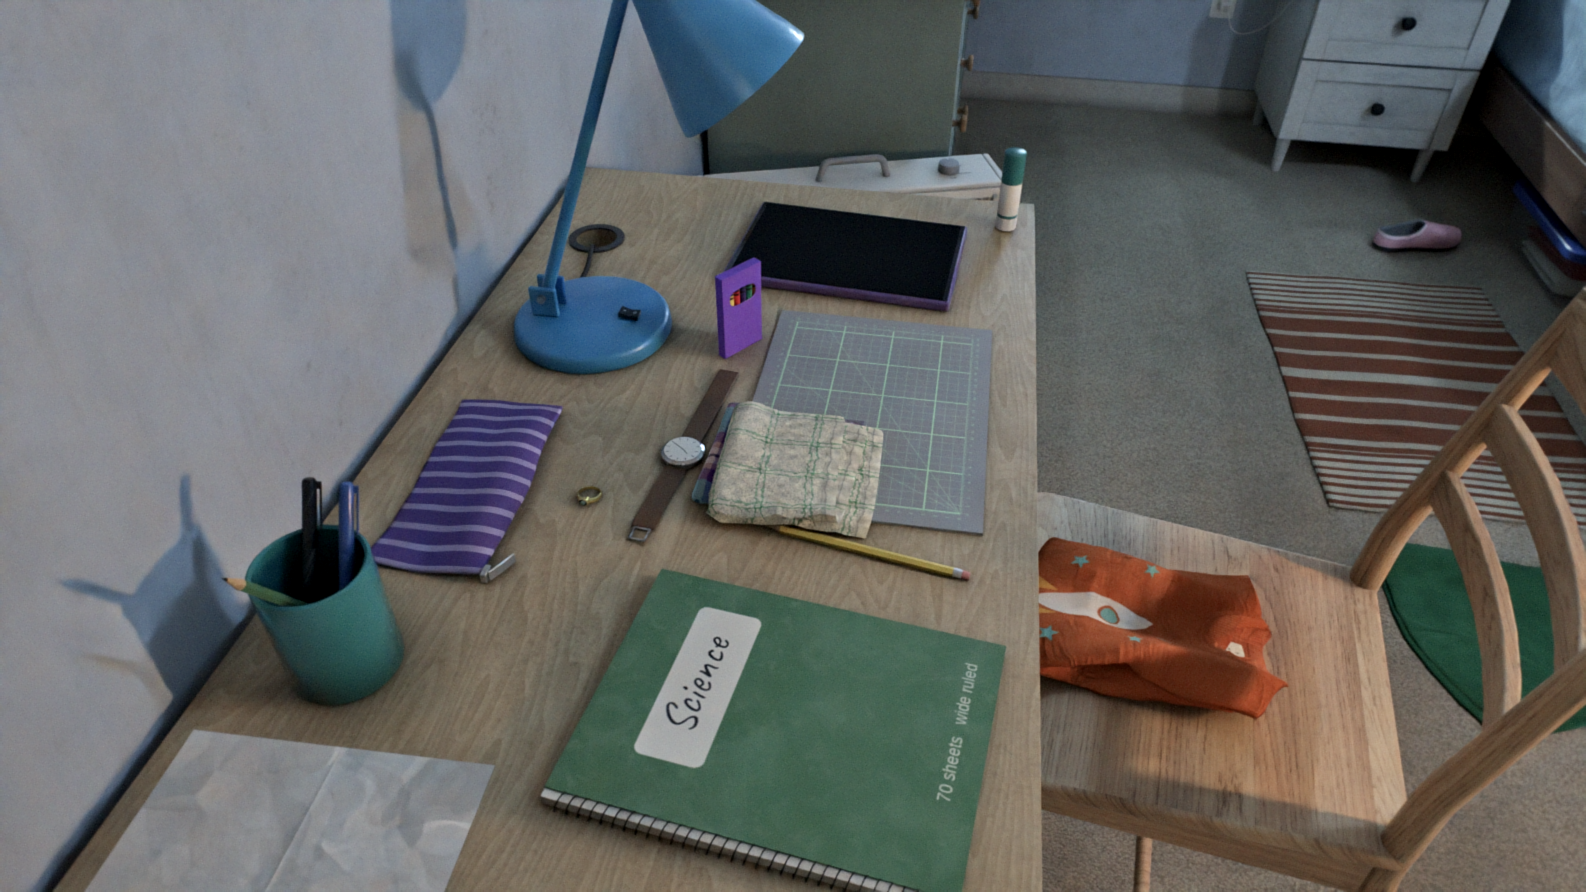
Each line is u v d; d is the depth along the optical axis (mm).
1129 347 2397
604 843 655
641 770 683
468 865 643
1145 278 2630
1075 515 1307
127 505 674
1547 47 2636
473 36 1071
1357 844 975
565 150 1353
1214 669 1057
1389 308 2528
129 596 684
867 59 1888
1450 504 1084
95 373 637
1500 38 2854
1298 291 2581
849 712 720
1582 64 2483
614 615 797
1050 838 1470
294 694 737
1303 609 1194
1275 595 1210
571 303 1091
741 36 841
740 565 838
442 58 1013
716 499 867
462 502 871
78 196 610
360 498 891
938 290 1136
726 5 843
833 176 1822
